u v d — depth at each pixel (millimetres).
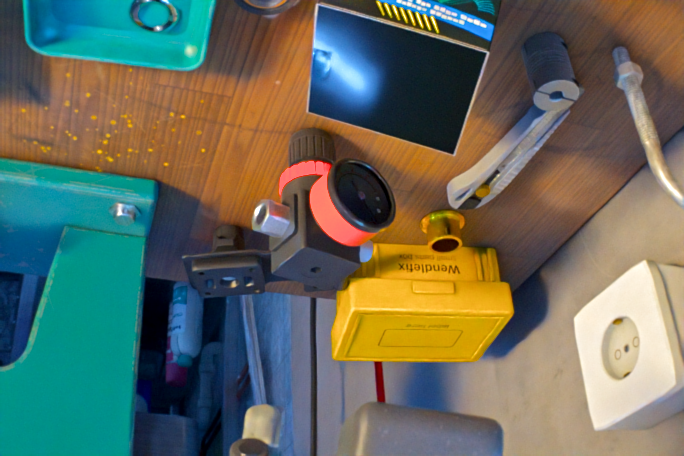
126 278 514
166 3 380
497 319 584
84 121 460
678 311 441
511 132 486
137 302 508
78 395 461
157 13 387
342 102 366
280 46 418
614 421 456
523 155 495
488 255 604
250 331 1530
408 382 873
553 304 620
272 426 257
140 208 509
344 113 372
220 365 2399
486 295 580
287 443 1544
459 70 329
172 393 2917
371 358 631
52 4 375
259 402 1458
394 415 115
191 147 487
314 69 353
